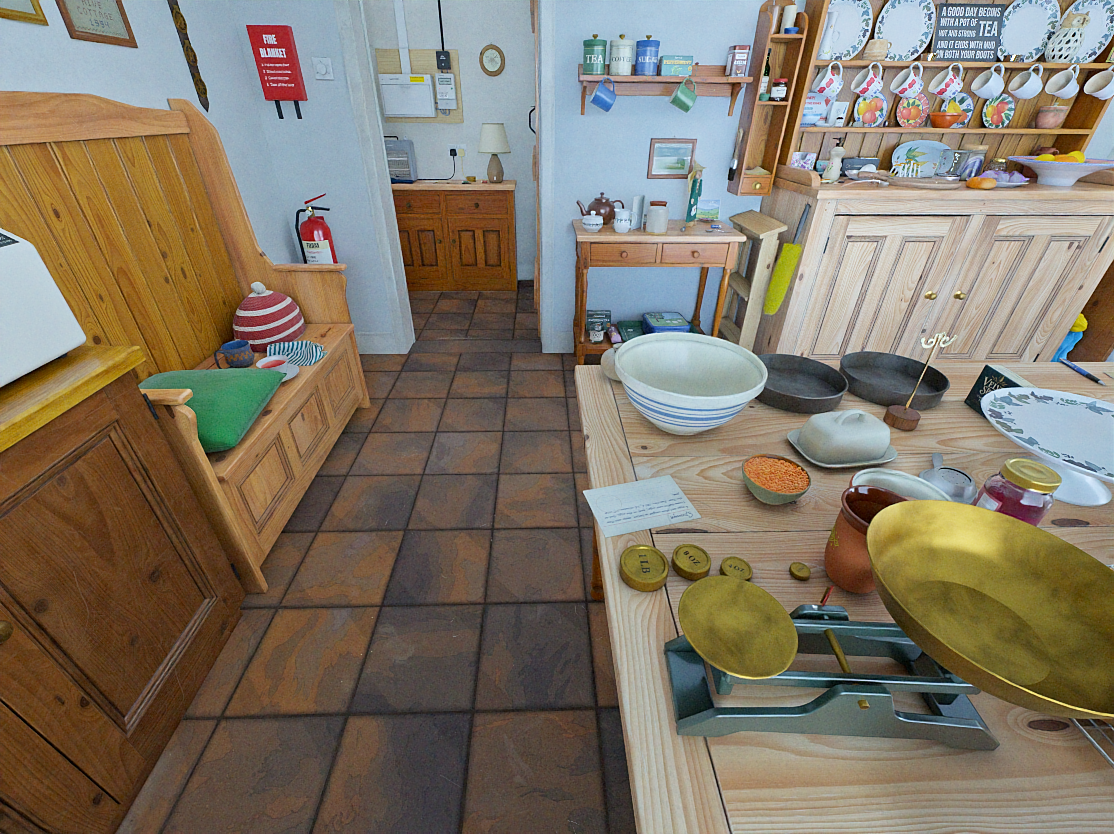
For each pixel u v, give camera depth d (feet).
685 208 8.407
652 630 1.842
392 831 3.293
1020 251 7.141
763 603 1.506
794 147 7.411
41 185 4.096
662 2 6.912
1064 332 7.834
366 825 3.319
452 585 4.995
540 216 8.874
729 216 8.500
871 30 7.077
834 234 6.903
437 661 4.307
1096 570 1.382
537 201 8.926
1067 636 1.360
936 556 1.590
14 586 2.568
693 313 9.442
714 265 7.669
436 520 5.781
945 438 2.945
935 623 1.429
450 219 12.081
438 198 11.815
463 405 8.026
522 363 9.368
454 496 6.141
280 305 6.345
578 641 4.479
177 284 5.624
